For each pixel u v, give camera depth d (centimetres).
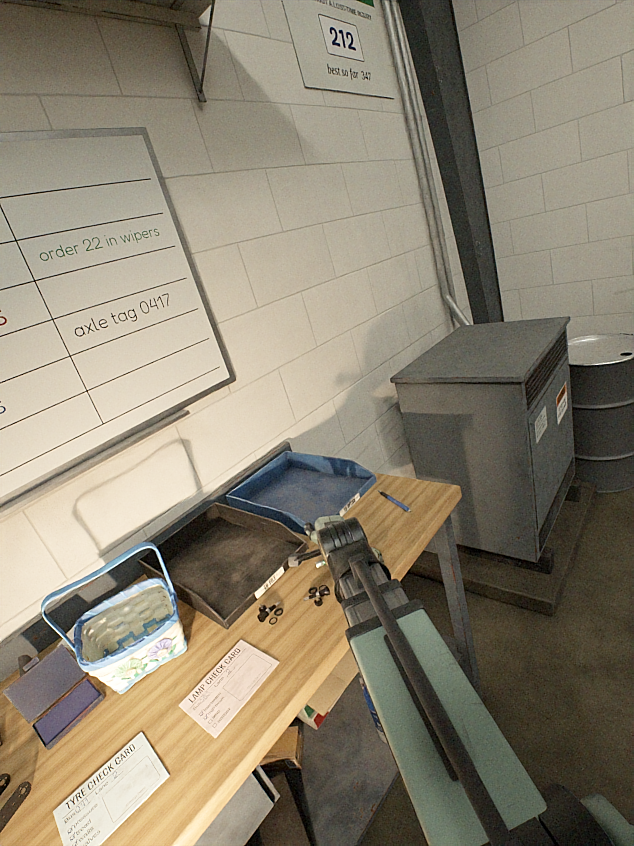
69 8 85.4
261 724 61.2
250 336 130.7
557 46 185.5
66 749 64.7
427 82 193.4
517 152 217.5
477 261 229.2
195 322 114.4
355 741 109.9
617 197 199.3
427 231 207.0
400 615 46.8
